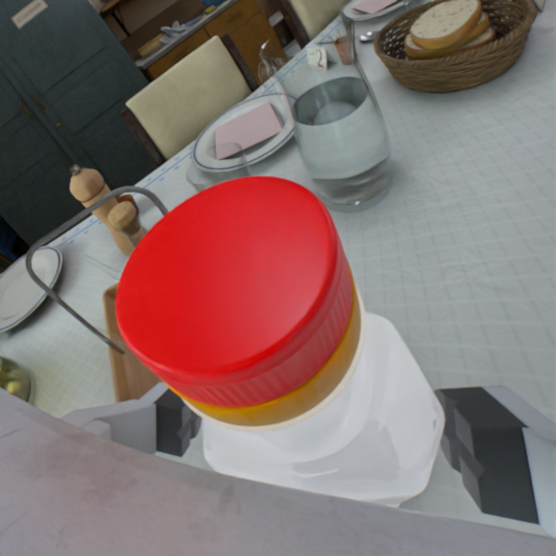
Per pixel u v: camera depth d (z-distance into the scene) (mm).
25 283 568
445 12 203
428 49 215
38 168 1645
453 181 146
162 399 63
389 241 169
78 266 516
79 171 430
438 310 100
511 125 118
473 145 144
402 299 127
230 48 632
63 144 1609
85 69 1544
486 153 129
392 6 386
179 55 1668
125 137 1621
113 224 286
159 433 56
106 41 1517
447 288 104
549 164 81
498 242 90
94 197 419
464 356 71
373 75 339
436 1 237
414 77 230
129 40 2038
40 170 1647
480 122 147
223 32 1645
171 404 59
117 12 1995
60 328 387
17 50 1508
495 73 145
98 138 1617
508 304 67
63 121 1592
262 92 593
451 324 88
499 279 78
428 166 177
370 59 370
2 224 2071
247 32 1647
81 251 558
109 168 1654
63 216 1705
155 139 672
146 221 503
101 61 1538
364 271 170
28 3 1459
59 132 1607
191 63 647
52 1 1461
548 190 75
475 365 64
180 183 534
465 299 89
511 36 118
